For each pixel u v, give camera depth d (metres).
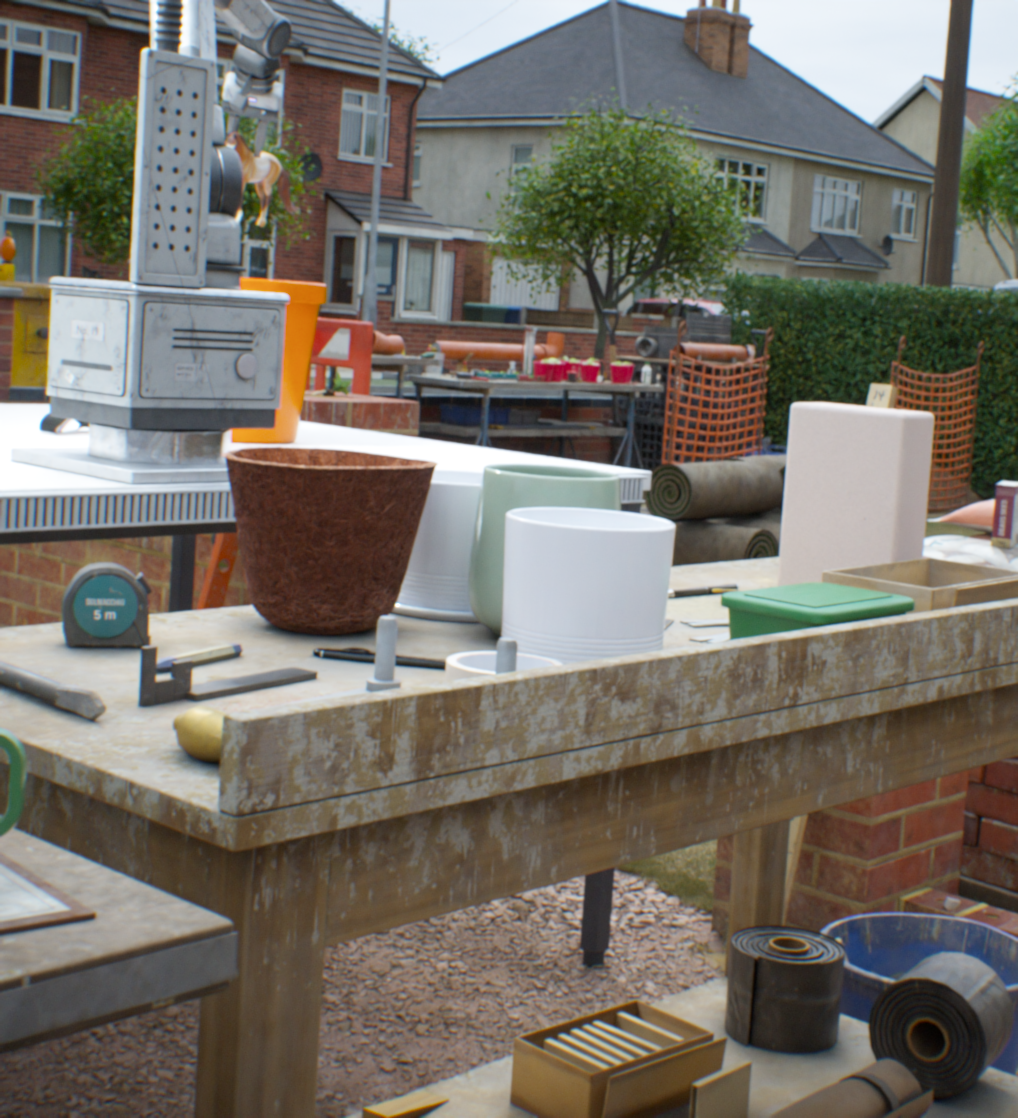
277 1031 1.213
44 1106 2.549
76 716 1.363
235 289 2.616
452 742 1.270
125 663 1.563
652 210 26.753
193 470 2.493
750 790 1.599
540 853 1.399
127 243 25.312
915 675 1.728
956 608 1.802
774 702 1.558
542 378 11.500
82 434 3.128
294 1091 1.230
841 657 1.629
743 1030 2.304
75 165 26.551
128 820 1.292
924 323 12.947
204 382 2.536
